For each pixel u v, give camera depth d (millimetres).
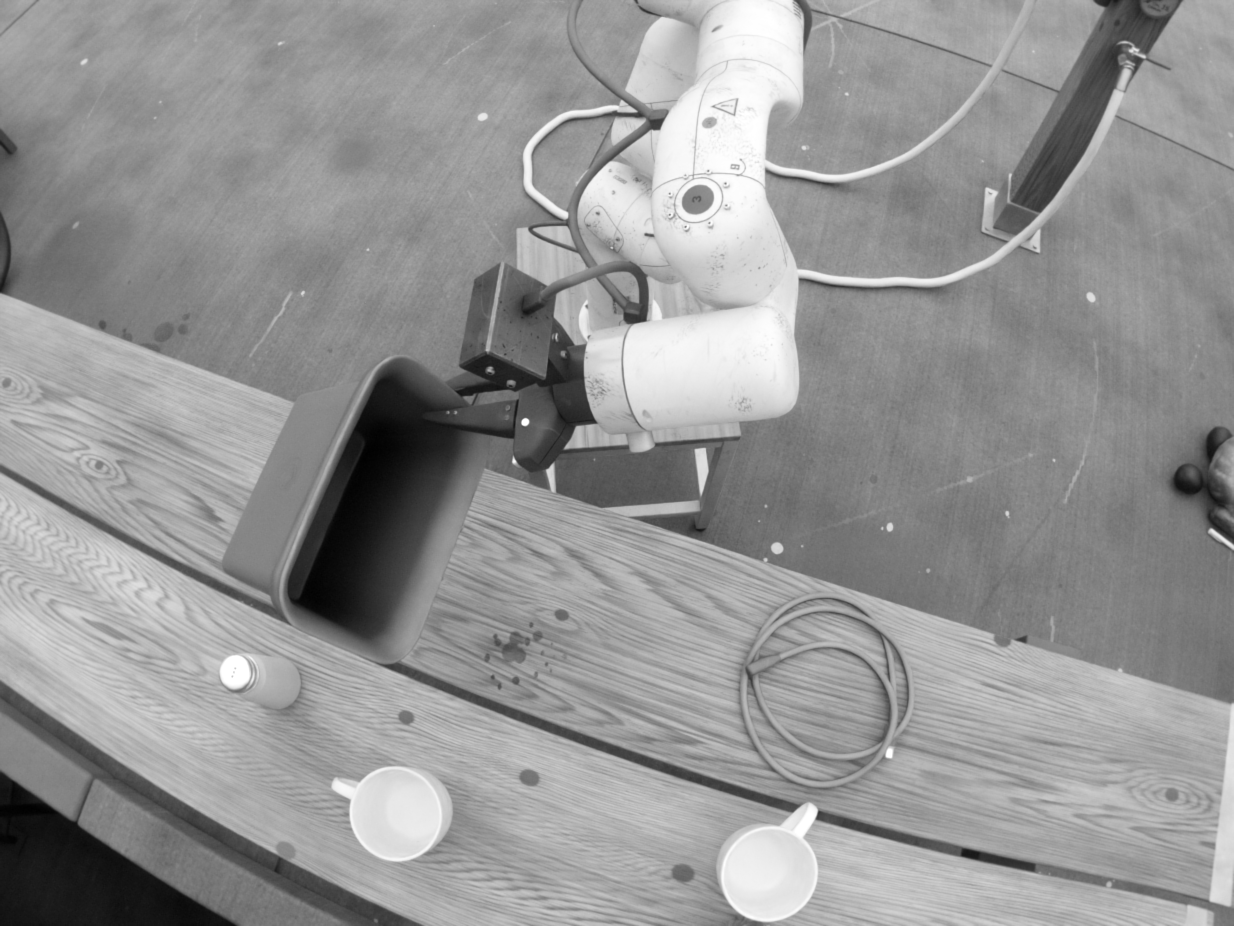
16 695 1338
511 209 1824
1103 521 1504
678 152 456
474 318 460
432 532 584
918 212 1831
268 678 694
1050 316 1712
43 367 925
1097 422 1599
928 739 743
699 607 803
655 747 745
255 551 524
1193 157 1979
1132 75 1261
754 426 1593
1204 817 689
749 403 469
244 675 664
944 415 1604
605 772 735
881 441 1579
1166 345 1687
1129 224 1845
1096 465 1556
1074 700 753
